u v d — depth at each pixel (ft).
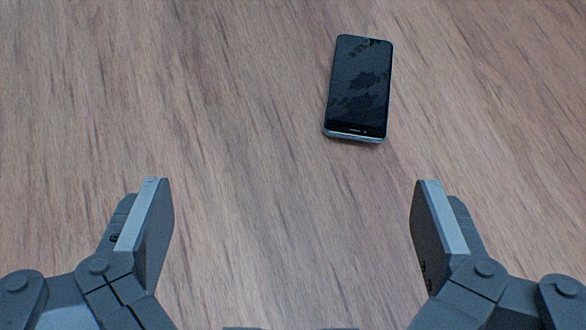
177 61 1.832
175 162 1.635
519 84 1.854
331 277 1.478
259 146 1.678
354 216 1.573
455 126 1.751
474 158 1.693
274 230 1.539
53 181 1.583
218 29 1.914
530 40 1.961
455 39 1.945
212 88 1.782
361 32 1.940
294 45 1.893
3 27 1.874
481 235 1.561
